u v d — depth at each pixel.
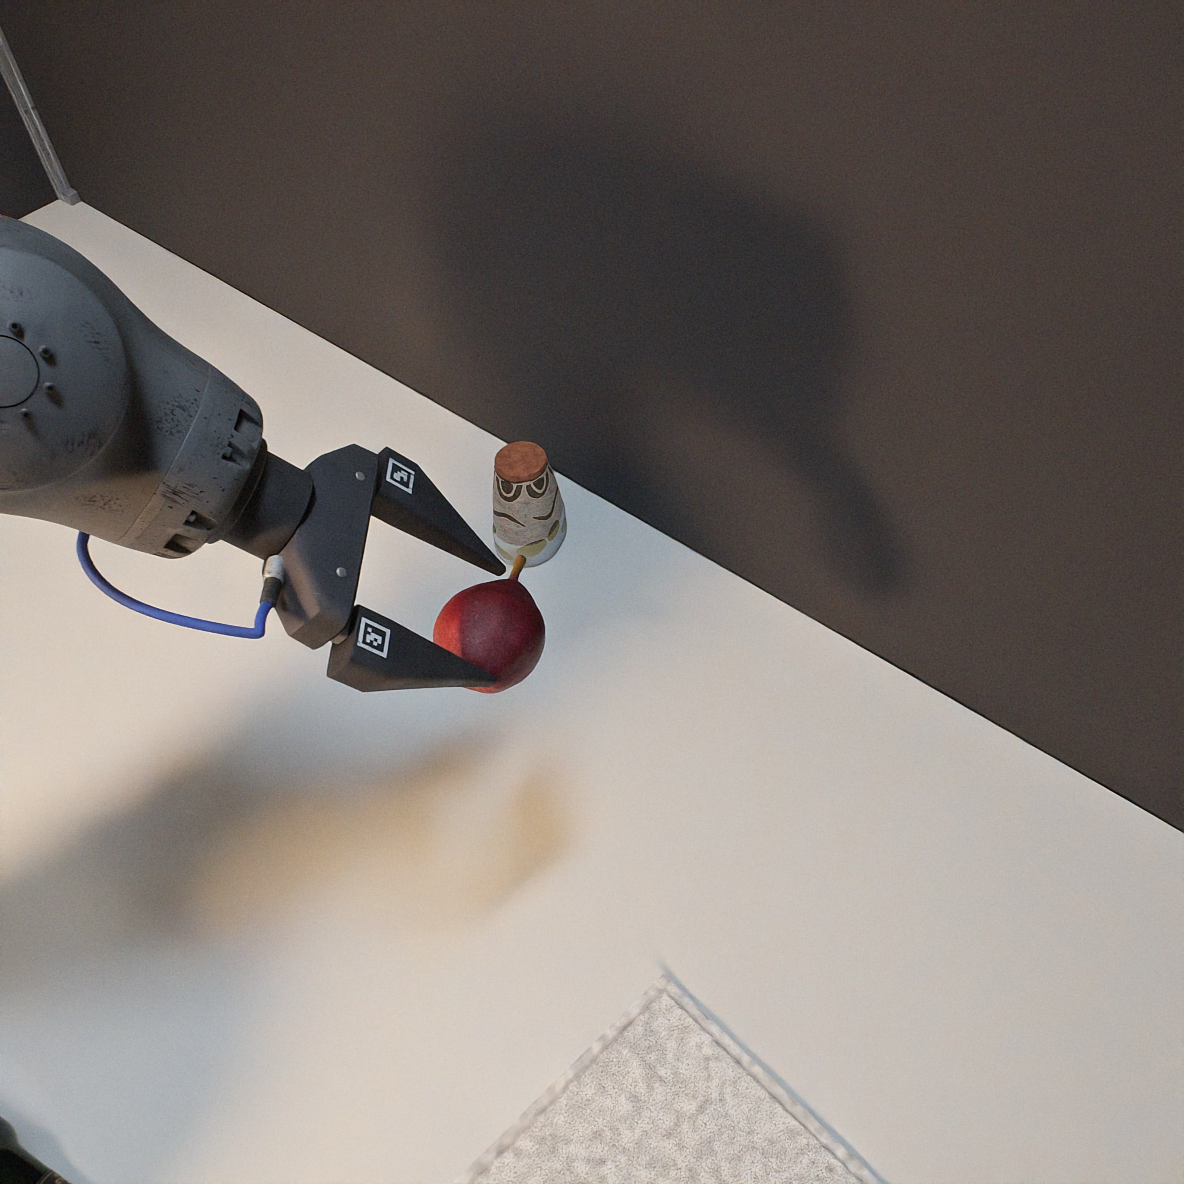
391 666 0.561
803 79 0.671
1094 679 0.822
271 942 0.839
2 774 0.953
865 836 0.872
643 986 0.802
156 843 0.901
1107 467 0.697
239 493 0.519
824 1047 0.767
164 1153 0.743
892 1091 0.745
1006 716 0.919
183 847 0.897
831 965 0.805
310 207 1.172
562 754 0.937
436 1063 0.774
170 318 1.395
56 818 0.921
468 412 1.219
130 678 1.016
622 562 1.078
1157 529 0.701
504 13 0.805
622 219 0.859
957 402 0.748
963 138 0.624
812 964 0.806
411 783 0.926
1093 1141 0.717
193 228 1.406
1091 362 0.659
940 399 0.756
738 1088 0.748
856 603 0.962
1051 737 0.896
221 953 0.836
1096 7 0.533
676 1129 0.733
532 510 1.031
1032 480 0.745
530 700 0.976
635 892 0.851
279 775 0.938
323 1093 0.764
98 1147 0.747
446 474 1.175
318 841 0.895
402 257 1.111
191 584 1.090
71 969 0.833
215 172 1.269
